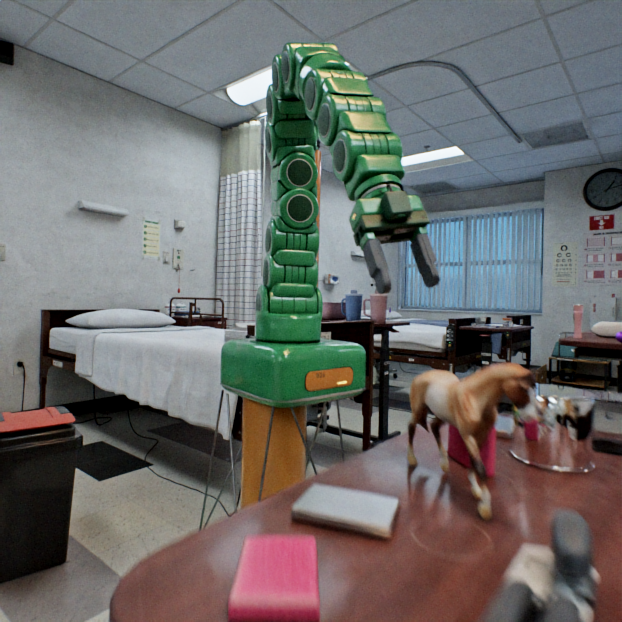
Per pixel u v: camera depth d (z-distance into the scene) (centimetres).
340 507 42.3
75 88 337.8
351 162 62.2
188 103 392.8
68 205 334.9
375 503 43.3
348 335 227.1
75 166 338.5
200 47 304.8
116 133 363.4
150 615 29.0
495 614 25.0
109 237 359.9
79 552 158.4
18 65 308.0
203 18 273.2
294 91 83.1
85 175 344.4
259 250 412.2
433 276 57.9
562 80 338.5
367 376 241.8
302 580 30.7
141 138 380.7
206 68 332.4
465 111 396.7
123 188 368.6
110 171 359.8
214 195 442.9
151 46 305.0
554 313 560.2
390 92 364.0
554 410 55.8
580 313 179.6
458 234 678.7
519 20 268.4
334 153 66.1
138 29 285.9
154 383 216.9
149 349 222.4
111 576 145.2
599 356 183.2
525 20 268.2
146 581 32.4
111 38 296.5
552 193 564.2
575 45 292.8
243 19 273.3
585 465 55.7
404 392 454.0
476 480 52.4
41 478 144.6
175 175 407.4
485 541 38.9
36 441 143.6
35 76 316.4
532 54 304.5
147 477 225.6
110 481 219.7
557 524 30.8
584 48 295.9
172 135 404.4
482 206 658.8
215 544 37.5
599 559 36.5
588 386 511.3
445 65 317.1
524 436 58.4
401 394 443.7
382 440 265.5
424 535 39.7
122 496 203.5
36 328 319.0
